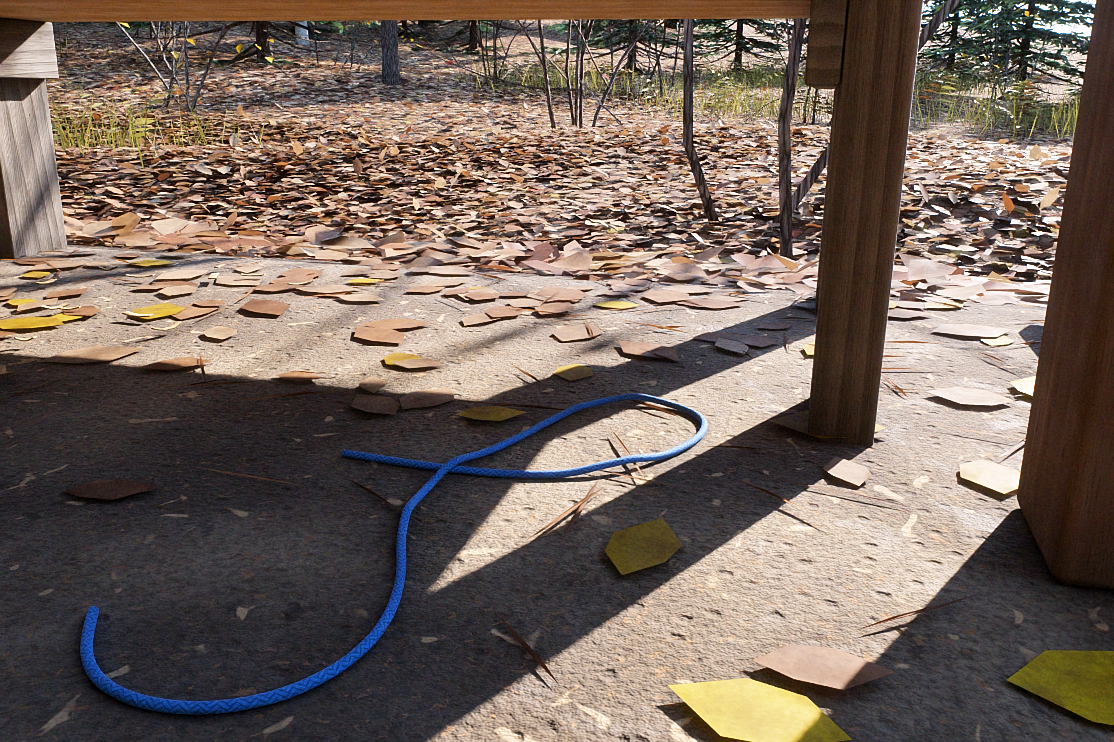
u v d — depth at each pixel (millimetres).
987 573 416
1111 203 368
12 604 380
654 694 329
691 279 1210
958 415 621
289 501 478
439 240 1238
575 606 384
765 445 563
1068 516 396
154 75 7574
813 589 400
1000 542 445
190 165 3696
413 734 307
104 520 454
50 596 386
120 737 303
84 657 338
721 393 659
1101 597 397
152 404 620
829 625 373
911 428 596
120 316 853
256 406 619
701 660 349
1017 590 402
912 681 338
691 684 328
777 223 2719
